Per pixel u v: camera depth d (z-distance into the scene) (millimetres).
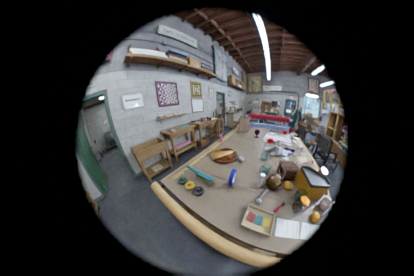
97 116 2587
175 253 600
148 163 1999
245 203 461
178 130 2075
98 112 2587
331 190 840
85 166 744
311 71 3727
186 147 2519
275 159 820
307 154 815
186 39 1793
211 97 3626
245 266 433
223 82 4212
